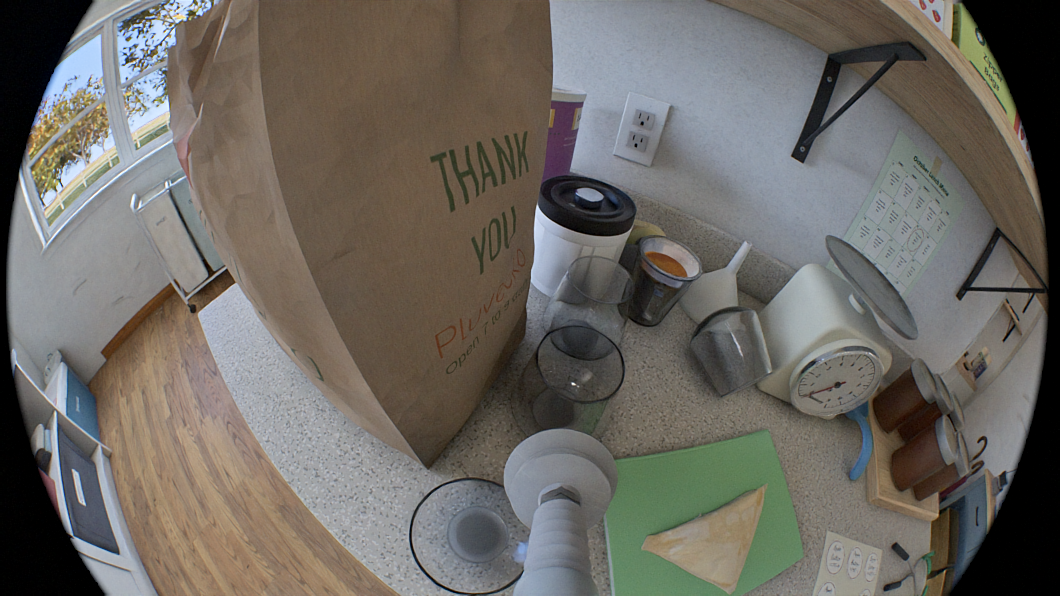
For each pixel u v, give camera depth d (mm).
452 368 163
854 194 276
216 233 83
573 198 356
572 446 101
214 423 821
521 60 129
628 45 352
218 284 1385
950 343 195
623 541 187
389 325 117
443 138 105
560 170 412
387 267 104
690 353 353
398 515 192
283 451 203
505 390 294
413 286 116
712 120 359
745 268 437
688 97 358
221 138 57
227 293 319
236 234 76
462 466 233
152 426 636
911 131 154
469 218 125
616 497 216
